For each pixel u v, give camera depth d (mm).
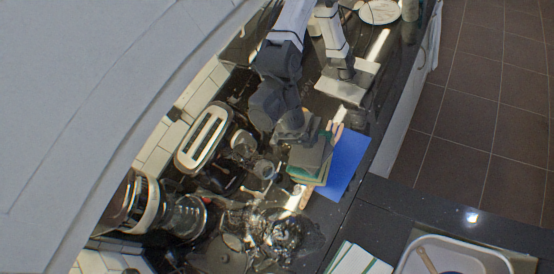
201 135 629
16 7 131
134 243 446
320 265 552
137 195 403
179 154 601
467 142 1579
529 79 1770
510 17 2237
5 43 129
